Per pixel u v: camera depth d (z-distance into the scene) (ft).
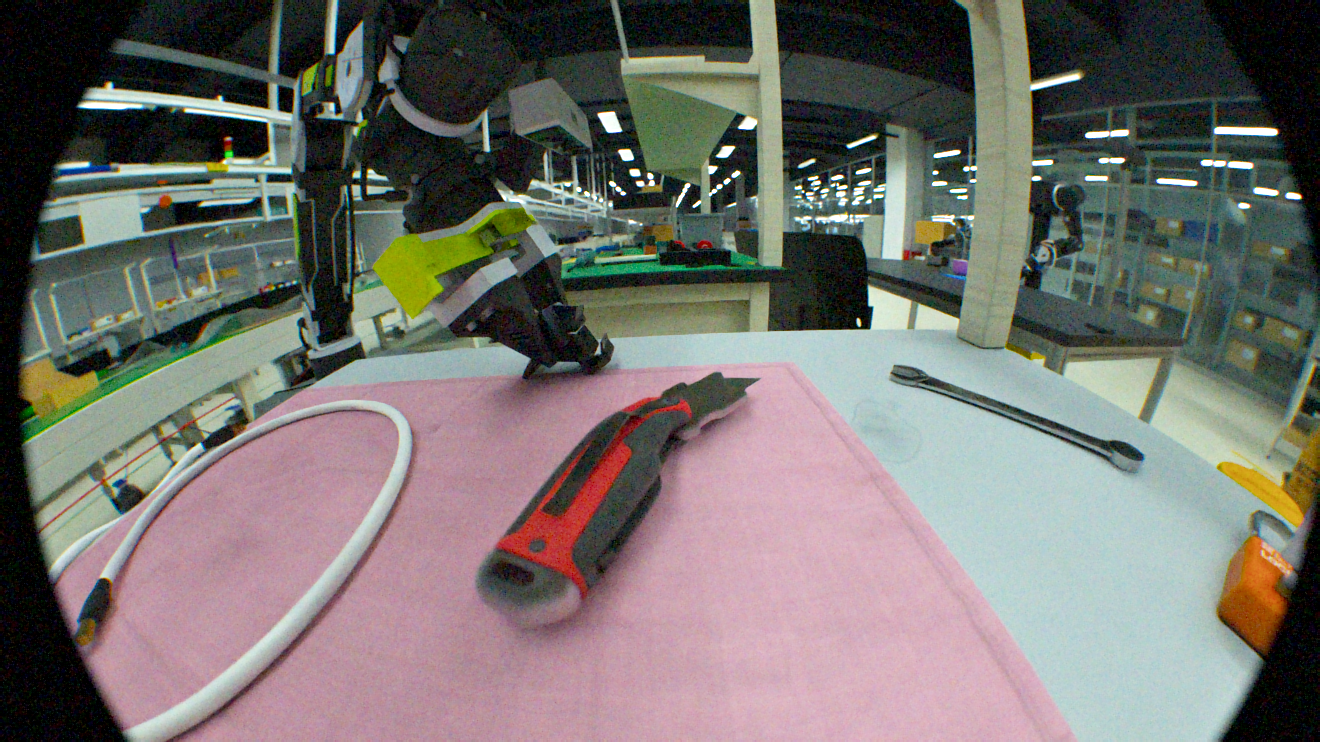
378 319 7.524
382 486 0.424
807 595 0.281
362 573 0.283
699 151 3.890
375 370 0.918
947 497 0.371
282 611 0.211
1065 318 1.983
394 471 0.421
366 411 0.651
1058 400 0.555
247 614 0.190
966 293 0.911
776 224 2.086
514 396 0.701
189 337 2.447
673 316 2.449
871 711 0.176
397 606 0.256
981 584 0.251
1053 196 3.139
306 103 0.607
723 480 0.445
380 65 0.385
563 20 10.196
